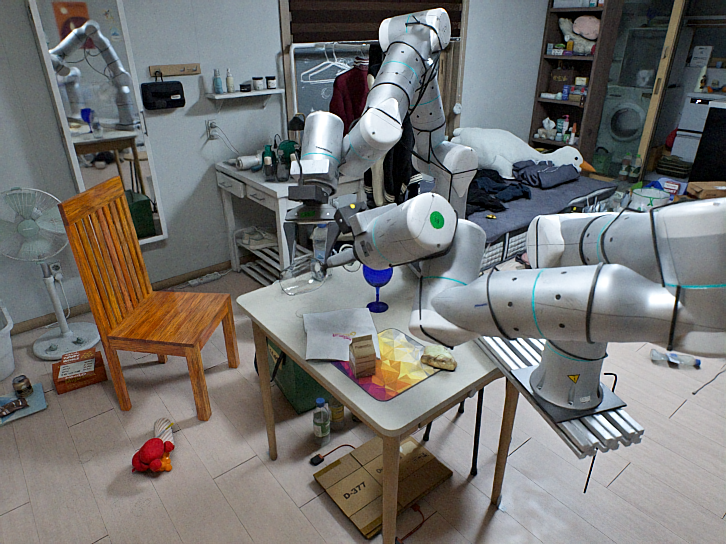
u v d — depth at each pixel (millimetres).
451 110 4361
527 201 3852
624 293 618
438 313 802
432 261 849
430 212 796
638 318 611
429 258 832
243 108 3126
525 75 4786
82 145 2530
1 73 2327
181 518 1715
